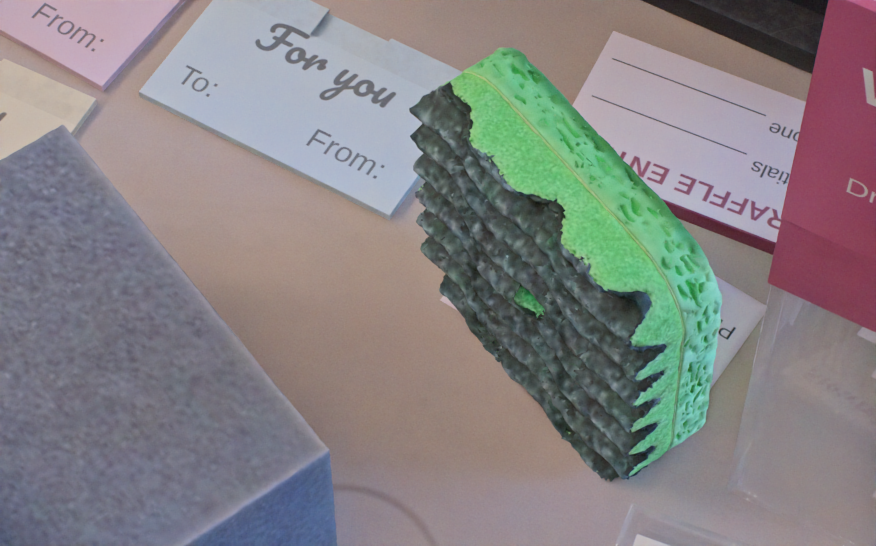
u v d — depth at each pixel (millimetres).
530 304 678
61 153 667
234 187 756
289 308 732
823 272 579
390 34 788
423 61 779
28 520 606
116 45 783
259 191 755
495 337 711
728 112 763
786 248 579
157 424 620
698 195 746
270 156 759
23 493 610
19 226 654
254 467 614
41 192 659
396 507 696
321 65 778
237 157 762
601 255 616
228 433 619
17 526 605
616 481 700
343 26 790
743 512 695
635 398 639
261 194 755
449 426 710
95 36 785
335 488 700
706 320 631
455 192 673
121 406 623
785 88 776
